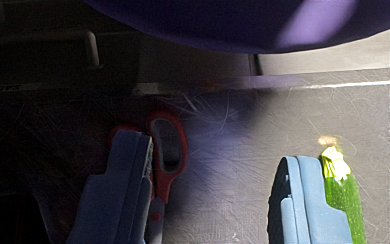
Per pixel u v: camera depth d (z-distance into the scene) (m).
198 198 0.595
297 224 0.144
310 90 0.541
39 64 0.708
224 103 0.549
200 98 0.548
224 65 0.649
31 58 0.734
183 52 0.706
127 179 0.148
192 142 0.568
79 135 0.569
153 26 0.301
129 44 0.757
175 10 0.297
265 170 0.578
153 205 0.591
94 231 0.132
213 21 0.299
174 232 0.614
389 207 0.592
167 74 0.636
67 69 0.681
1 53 0.767
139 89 0.566
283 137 0.562
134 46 0.747
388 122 0.551
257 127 0.559
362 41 0.689
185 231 0.613
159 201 0.591
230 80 0.569
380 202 0.589
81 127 0.565
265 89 0.543
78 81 0.639
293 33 0.300
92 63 0.673
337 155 0.549
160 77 0.629
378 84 0.536
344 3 0.292
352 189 0.550
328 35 0.300
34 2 1.061
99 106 0.555
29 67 0.700
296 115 0.552
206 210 0.601
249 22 0.298
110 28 0.842
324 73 0.566
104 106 0.555
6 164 0.586
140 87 0.571
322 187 0.159
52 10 0.986
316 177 0.161
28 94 0.578
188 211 0.602
